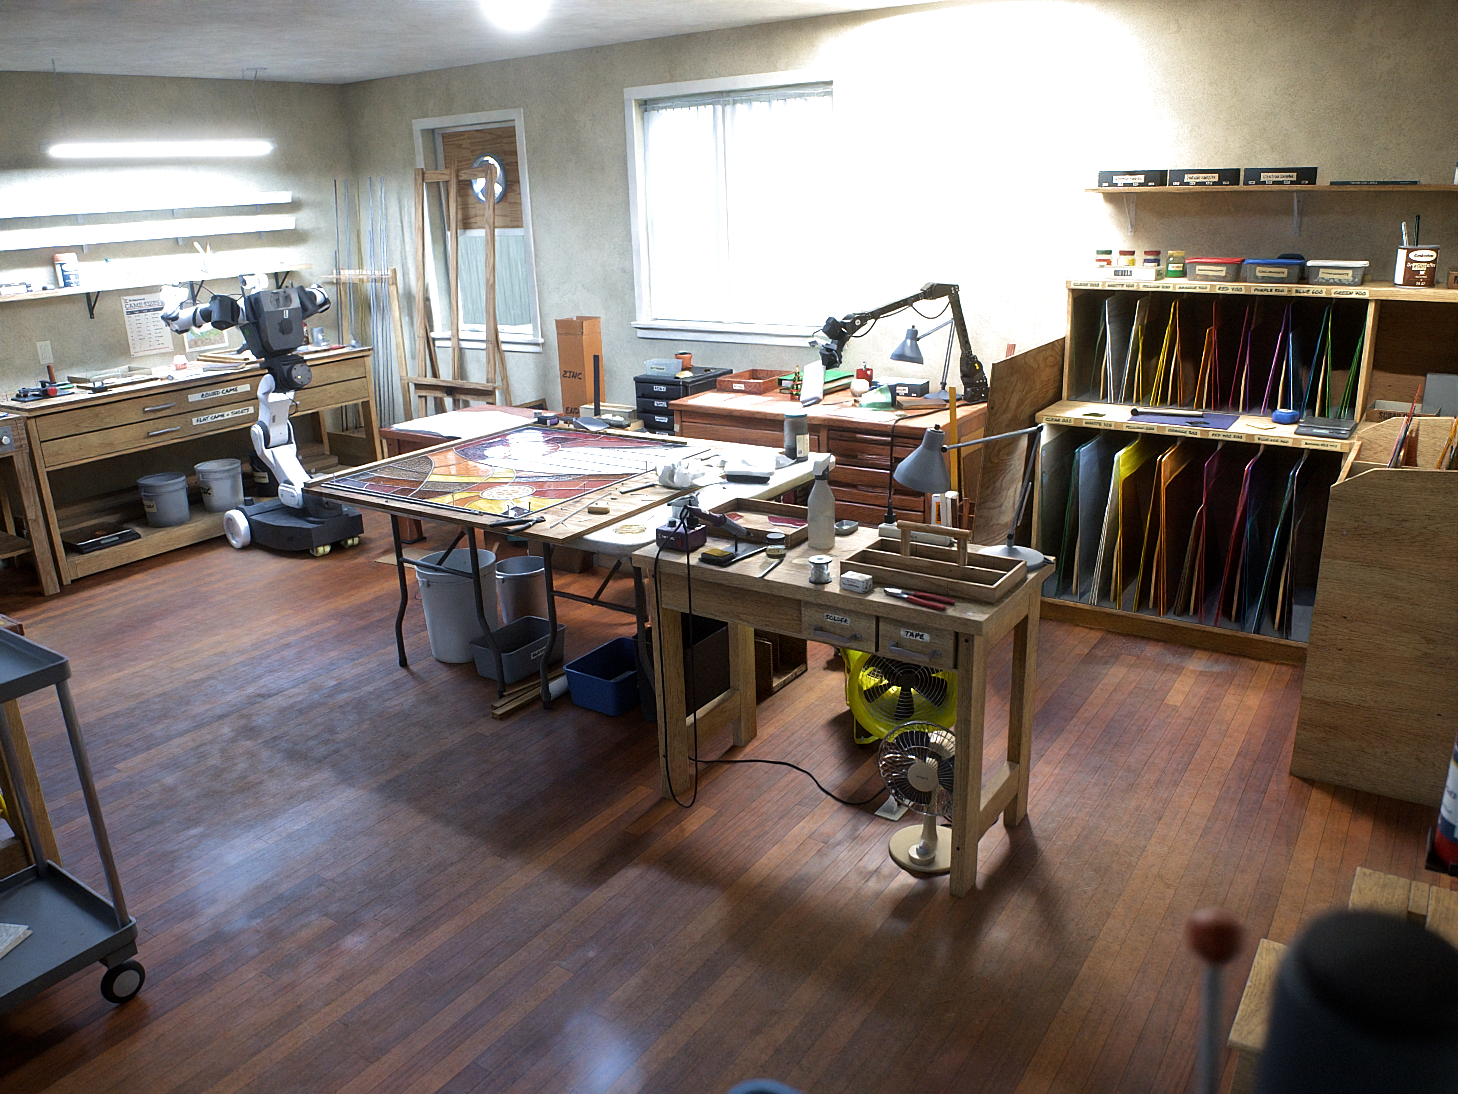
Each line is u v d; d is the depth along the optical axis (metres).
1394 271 3.878
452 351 6.432
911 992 2.368
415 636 4.425
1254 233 4.109
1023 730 2.883
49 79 5.318
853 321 4.456
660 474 3.579
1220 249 4.194
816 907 2.667
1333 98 3.834
